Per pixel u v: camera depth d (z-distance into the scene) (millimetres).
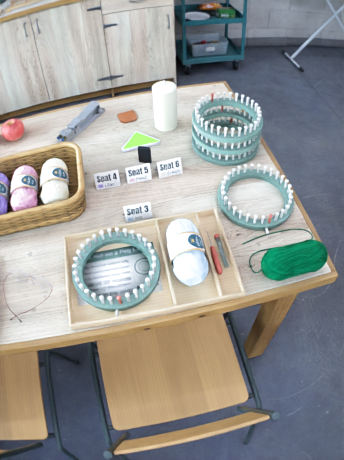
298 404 1358
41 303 852
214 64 2886
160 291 862
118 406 985
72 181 1078
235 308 860
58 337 801
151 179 1076
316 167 2145
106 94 2651
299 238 941
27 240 962
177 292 859
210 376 1035
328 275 873
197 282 837
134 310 835
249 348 1441
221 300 837
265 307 1152
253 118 1089
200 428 732
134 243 922
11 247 950
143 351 1087
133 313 811
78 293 859
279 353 1500
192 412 971
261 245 933
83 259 899
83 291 842
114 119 1254
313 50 3123
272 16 2860
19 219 929
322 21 2943
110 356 1078
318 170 2129
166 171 1072
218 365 1054
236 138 1016
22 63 2177
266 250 923
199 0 2635
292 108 2505
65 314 835
